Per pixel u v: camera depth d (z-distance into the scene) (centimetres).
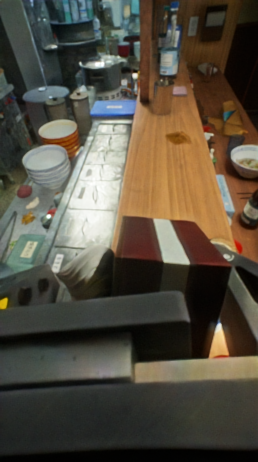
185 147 82.6
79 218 74.1
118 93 173.9
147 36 93.9
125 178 72.1
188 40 210.0
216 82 192.1
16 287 8.0
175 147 83.0
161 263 7.6
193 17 198.0
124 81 213.2
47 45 318.5
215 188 66.5
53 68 341.9
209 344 8.6
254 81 310.3
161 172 73.2
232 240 53.6
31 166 104.6
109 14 480.8
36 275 9.4
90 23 387.8
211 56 216.9
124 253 7.8
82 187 84.9
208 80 192.2
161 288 7.9
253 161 106.7
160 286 7.9
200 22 200.6
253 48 280.5
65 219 74.2
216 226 56.8
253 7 256.2
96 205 77.8
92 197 80.8
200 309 8.1
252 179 103.7
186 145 83.5
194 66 224.0
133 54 224.2
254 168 102.1
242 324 6.9
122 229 10.2
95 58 165.4
